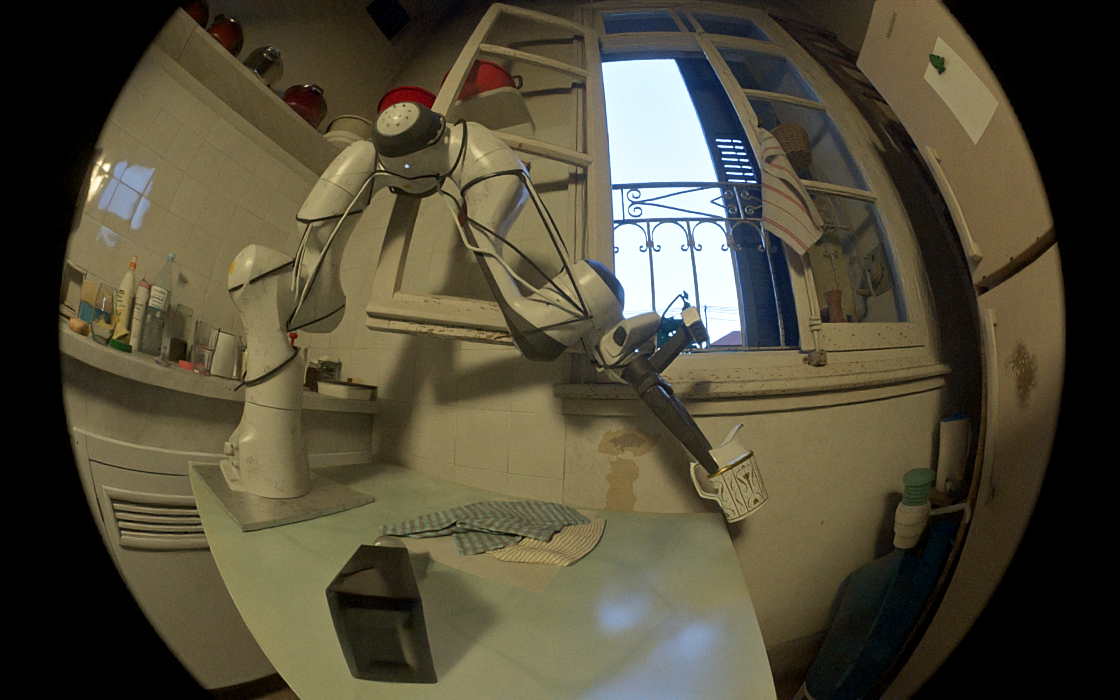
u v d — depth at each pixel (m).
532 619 0.200
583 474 0.674
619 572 0.292
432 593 0.218
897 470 0.449
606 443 0.679
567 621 0.199
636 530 0.424
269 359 0.333
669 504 0.613
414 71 1.375
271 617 0.088
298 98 0.639
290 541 0.215
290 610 0.110
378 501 0.442
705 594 0.221
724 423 0.626
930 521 0.335
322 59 0.828
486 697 0.097
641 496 0.632
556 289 0.444
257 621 0.073
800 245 0.566
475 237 0.448
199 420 0.300
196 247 0.519
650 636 0.169
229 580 0.091
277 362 0.343
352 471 0.583
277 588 0.127
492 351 0.786
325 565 0.202
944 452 0.323
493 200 0.430
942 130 0.170
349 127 0.910
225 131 0.499
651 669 0.127
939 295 0.485
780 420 0.592
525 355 0.462
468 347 0.805
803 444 0.563
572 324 0.443
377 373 0.864
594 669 0.133
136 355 0.188
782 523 0.529
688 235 1.036
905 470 0.437
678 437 0.372
